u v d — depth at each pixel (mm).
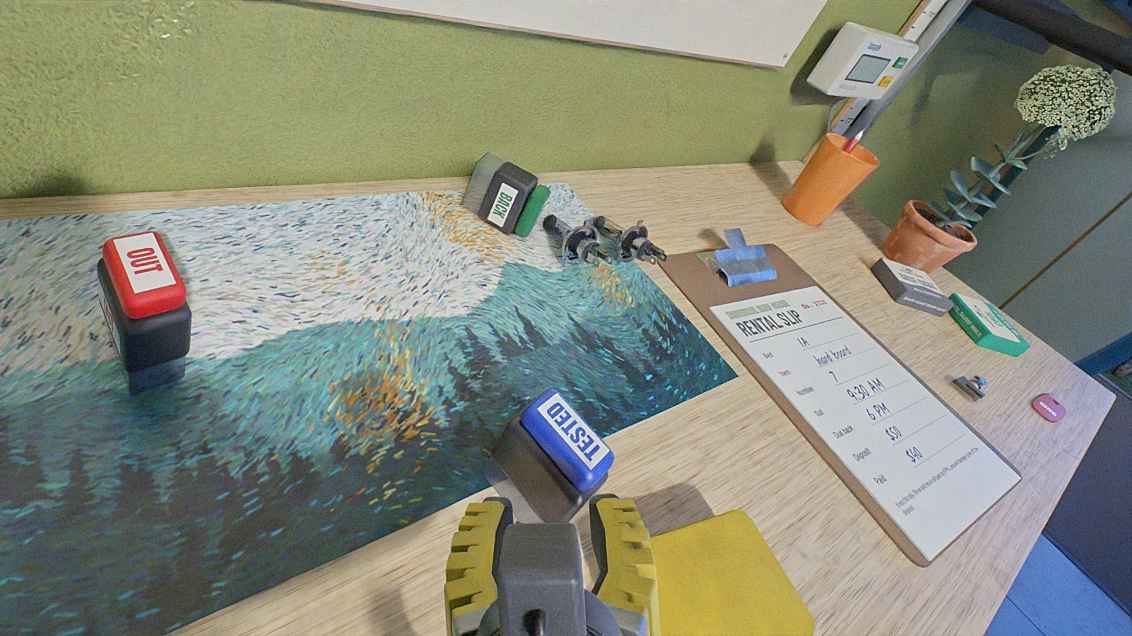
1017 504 495
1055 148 1581
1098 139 1498
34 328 321
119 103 386
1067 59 1568
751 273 630
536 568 150
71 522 258
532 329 458
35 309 330
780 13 693
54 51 348
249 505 288
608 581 196
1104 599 1674
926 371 617
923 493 458
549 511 306
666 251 626
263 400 334
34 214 381
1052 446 586
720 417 454
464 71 520
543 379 420
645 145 754
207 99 415
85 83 368
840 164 765
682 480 393
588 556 329
